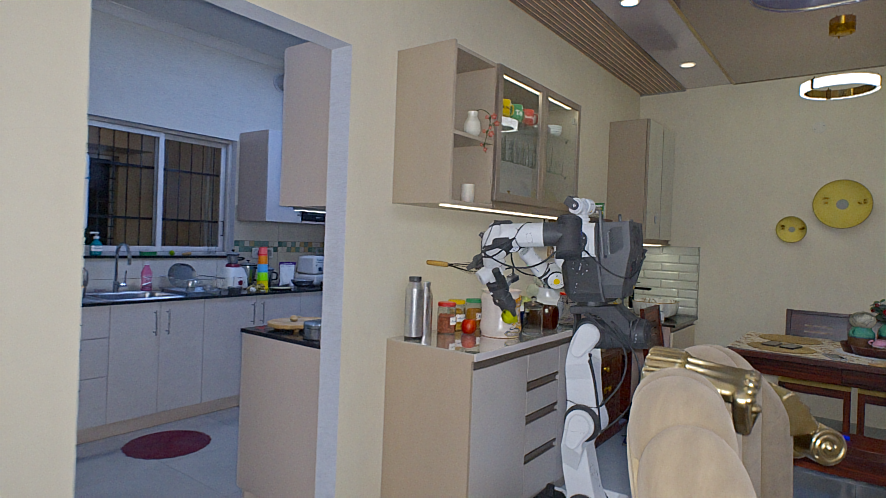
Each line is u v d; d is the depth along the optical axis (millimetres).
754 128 4588
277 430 2549
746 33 3583
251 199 4713
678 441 867
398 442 2449
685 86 4816
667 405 938
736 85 4672
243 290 4473
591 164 4292
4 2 1369
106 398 3512
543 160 2978
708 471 819
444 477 2298
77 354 1519
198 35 4472
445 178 2323
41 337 1452
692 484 807
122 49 4062
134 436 3593
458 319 2777
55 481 1490
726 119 4712
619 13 3358
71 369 1509
